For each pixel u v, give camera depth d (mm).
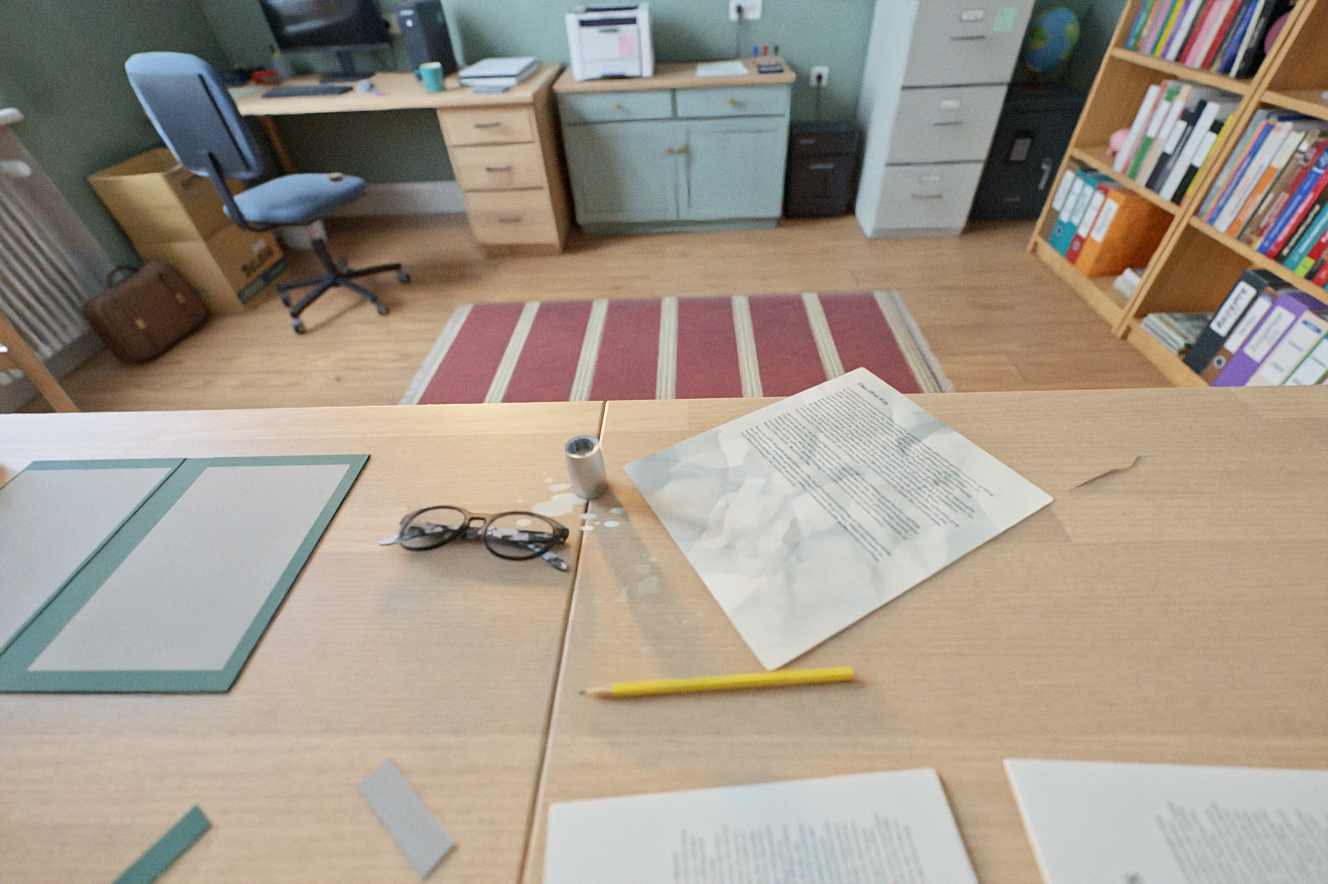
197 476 499
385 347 2308
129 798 312
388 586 408
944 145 2572
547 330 2341
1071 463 470
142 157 2414
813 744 318
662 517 444
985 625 367
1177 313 2007
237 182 2559
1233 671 338
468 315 2462
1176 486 447
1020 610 374
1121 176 2107
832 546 417
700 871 274
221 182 1996
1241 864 267
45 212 2192
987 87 2414
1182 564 394
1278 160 1551
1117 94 2241
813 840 281
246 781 316
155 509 473
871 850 277
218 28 2836
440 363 2192
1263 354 1600
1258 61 1649
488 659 364
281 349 2330
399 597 401
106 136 2316
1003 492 449
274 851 291
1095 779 296
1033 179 2856
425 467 499
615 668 356
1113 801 288
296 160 3260
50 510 475
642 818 291
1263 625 359
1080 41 2787
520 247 2873
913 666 349
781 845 280
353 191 2294
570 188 3111
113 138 2344
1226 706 324
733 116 2645
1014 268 2591
